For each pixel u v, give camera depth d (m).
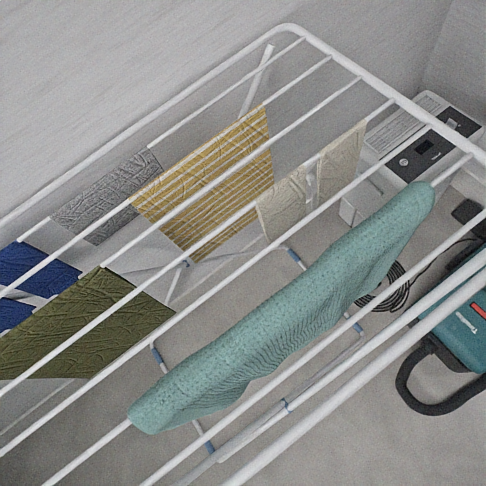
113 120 0.597
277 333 0.443
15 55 0.443
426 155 0.917
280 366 1.254
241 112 0.708
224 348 0.419
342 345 1.239
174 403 0.421
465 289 0.394
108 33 0.489
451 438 1.075
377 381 1.174
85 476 1.244
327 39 0.762
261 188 0.758
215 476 1.163
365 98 1.050
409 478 1.059
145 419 0.411
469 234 1.296
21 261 0.589
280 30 0.620
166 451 1.222
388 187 0.949
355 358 0.636
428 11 0.911
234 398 0.714
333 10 0.710
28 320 0.495
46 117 0.524
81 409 1.338
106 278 0.531
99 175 0.667
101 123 0.587
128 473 1.220
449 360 1.069
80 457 0.411
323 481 1.099
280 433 1.173
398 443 1.097
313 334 0.755
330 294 0.460
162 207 0.599
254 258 0.462
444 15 0.971
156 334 0.450
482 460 1.041
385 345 1.211
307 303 0.435
